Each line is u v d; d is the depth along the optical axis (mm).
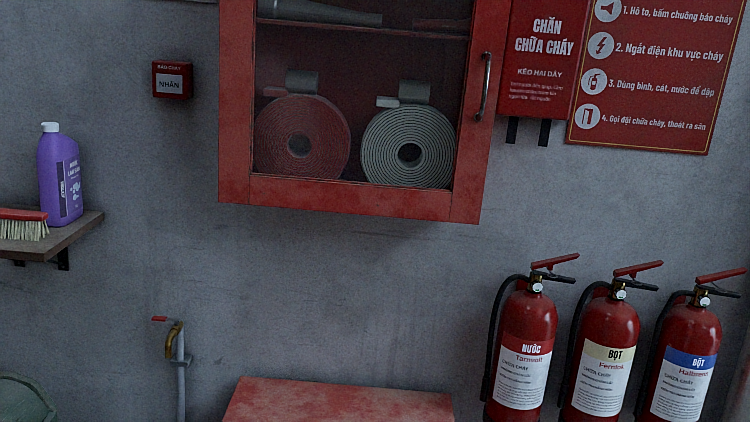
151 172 1602
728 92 1507
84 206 1635
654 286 1558
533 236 1632
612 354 1542
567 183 1586
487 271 1666
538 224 1622
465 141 1345
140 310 1726
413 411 1659
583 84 1503
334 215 1627
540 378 1580
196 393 1805
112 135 1574
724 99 1512
